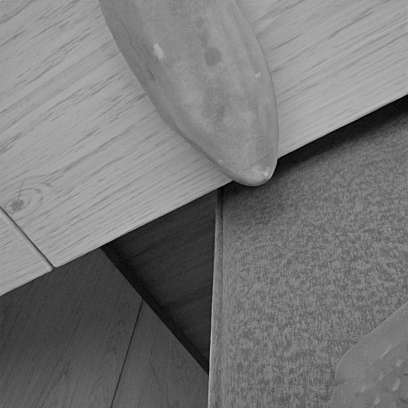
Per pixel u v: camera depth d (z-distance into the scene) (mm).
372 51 270
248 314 265
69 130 310
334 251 262
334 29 266
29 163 323
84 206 335
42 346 864
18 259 363
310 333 234
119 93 295
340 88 281
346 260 253
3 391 754
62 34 281
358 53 271
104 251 1239
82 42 282
